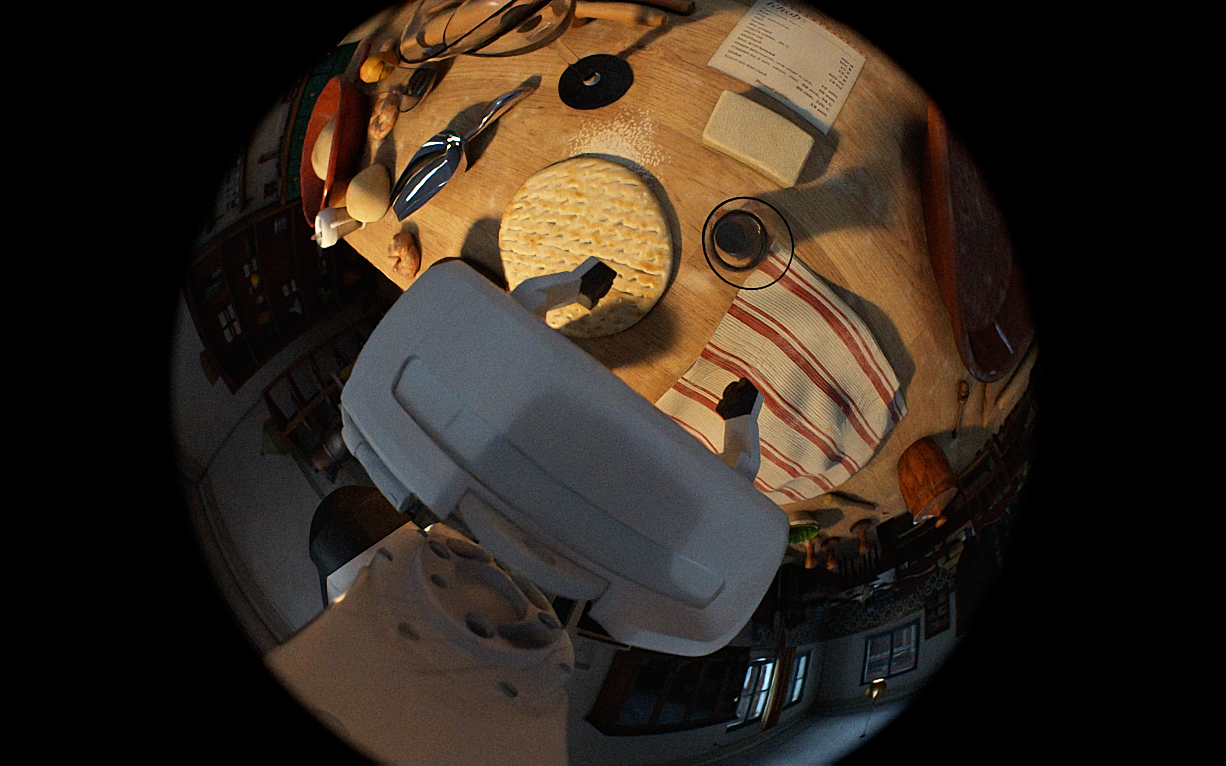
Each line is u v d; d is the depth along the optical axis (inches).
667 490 3.00
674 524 2.90
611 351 11.95
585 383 3.12
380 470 2.60
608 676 43.37
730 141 4.45
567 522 2.73
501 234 9.46
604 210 7.75
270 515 19.13
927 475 5.41
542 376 3.02
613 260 9.03
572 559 2.53
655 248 8.15
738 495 3.20
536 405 2.92
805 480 11.40
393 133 6.29
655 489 2.97
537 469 2.83
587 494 2.79
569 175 7.27
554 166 7.13
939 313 3.85
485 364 2.90
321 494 36.53
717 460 3.30
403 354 2.65
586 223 8.24
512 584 3.24
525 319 3.17
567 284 3.91
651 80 4.15
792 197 5.43
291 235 19.83
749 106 3.34
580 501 2.84
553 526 2.68
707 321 9.54
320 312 45.27
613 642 37.66
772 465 10.44
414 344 2.72
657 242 7.96
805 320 7.02
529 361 3.03
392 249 10.90
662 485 3.00
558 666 2.03
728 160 5.55
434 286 2.97
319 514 3.12
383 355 2.56
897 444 8.22
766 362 8.59
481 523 2.13
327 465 33.63
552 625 2.78
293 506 27.48
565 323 11.29
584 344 12.21
